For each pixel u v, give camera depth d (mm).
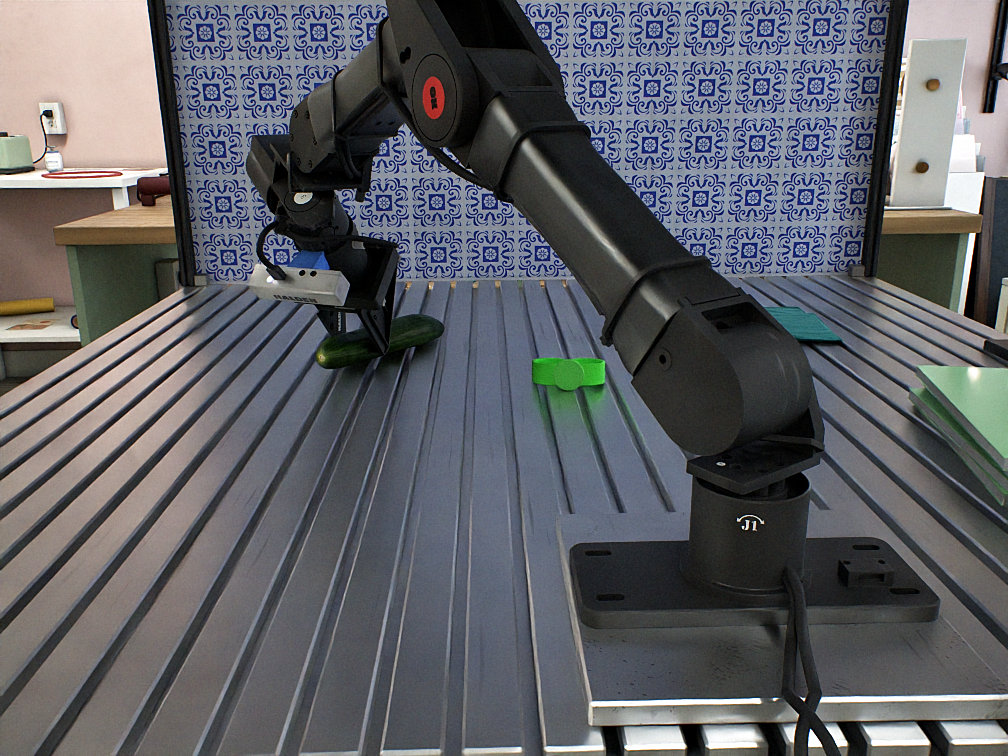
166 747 395
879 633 450
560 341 1110
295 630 481
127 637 494
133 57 3577
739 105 1372
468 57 560
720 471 457
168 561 558
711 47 1346
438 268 1434
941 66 1757
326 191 826
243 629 482
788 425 473
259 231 1411
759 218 1423
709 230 1426
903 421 785
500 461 705
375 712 433
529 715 430
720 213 1419
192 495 650
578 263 514
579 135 551
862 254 1440
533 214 539
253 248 1418
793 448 484
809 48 1350
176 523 606
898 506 621
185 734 403
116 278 1914
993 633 487
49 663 456
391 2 591
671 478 670
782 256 1441
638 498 637
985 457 657
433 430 775
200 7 1315
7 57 3567
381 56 639
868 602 459
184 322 1177
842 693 404
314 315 1221
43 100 3616
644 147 1387
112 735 403
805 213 1422
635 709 400
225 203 1397
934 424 772
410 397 863
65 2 3514
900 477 671
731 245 1434
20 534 594
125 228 1701
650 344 473
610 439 750
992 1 3594
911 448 728
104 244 1710
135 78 3600
